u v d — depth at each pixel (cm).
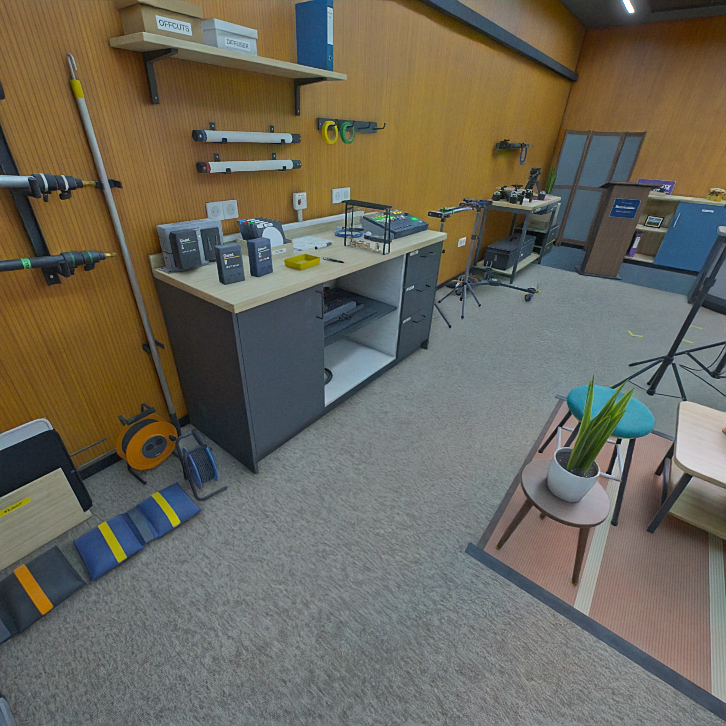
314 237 230.2
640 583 146.7
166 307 174.9
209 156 173.7
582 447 125.3
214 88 165.3
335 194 244.2
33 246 133.1
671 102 484.7
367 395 245.7
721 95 456.9
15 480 137.7
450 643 127.1
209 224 171.6
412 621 132.4
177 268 166.9
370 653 123.8
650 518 172.5
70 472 152.3
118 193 150.6
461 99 324.9
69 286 148.4
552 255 568.4
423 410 234.6
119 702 110.8
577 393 168.7
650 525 164.7
